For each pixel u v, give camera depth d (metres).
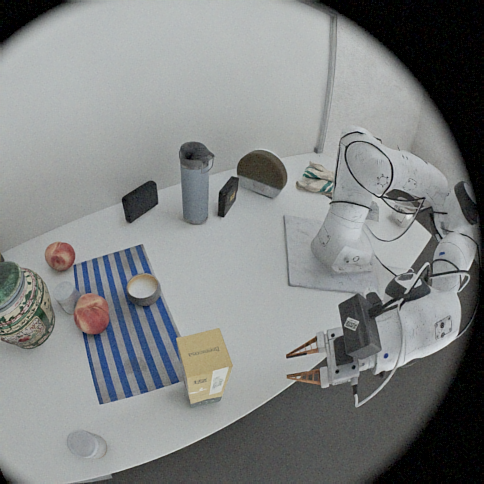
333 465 0.834
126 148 0.811
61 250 0.675
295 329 0.583
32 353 0.541
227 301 0.647
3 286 0.446
